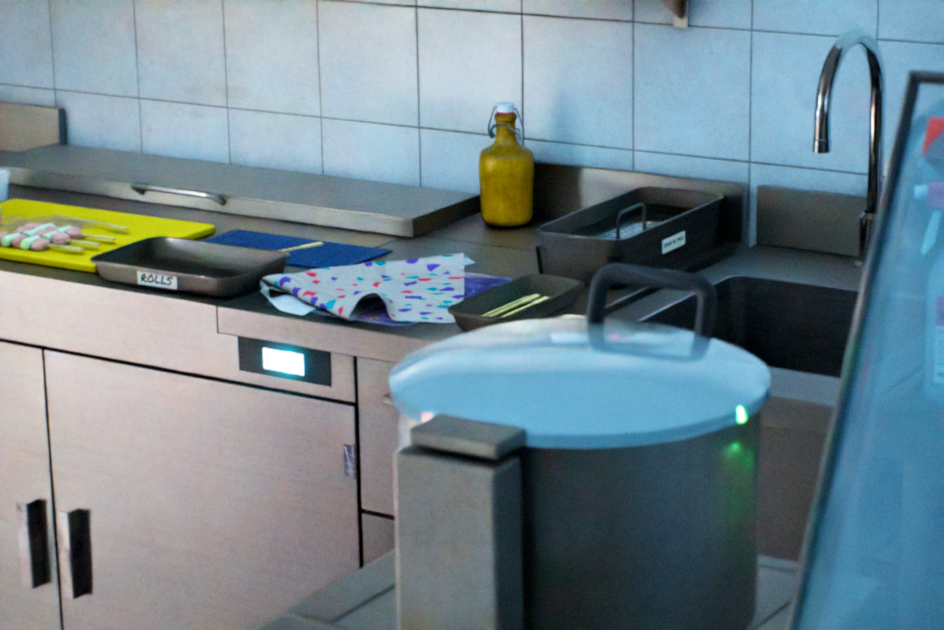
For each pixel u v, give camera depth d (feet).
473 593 4.355
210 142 13.349
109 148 13.779
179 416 11.054
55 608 11.831
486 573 4.327
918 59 10.905
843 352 10.749
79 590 11.642
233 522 11.028
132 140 13.666
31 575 11.747
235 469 10.941
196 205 12.476
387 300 10.346
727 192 11.540
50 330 11.381
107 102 13.701
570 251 10.766
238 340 10.734
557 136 12.078
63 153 13.495
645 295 10.751
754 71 11.379
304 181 12.634
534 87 12.083
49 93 13.934
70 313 11.281
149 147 13.608
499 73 12.179
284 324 10.377
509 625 4.383
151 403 11.132
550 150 12.121
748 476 4.613
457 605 4.383
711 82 11.521
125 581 11.513
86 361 11.299
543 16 11.952
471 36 12.218
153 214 12.392
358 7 12.565
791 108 11.319
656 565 4.469
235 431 10.884
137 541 11.402
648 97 11.733
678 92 11.634
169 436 11.120
